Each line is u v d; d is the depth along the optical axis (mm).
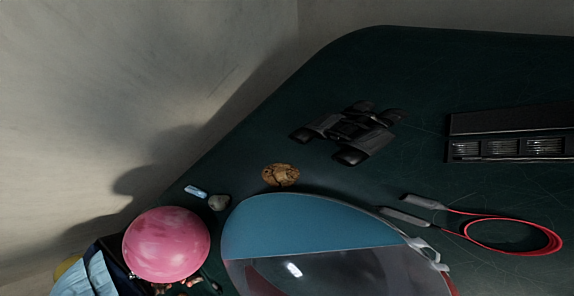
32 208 716
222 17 428
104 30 342
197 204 636
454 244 280
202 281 590
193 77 540
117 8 324
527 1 266
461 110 289
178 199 705
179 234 411
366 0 388
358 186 361
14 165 504
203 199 620
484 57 280
